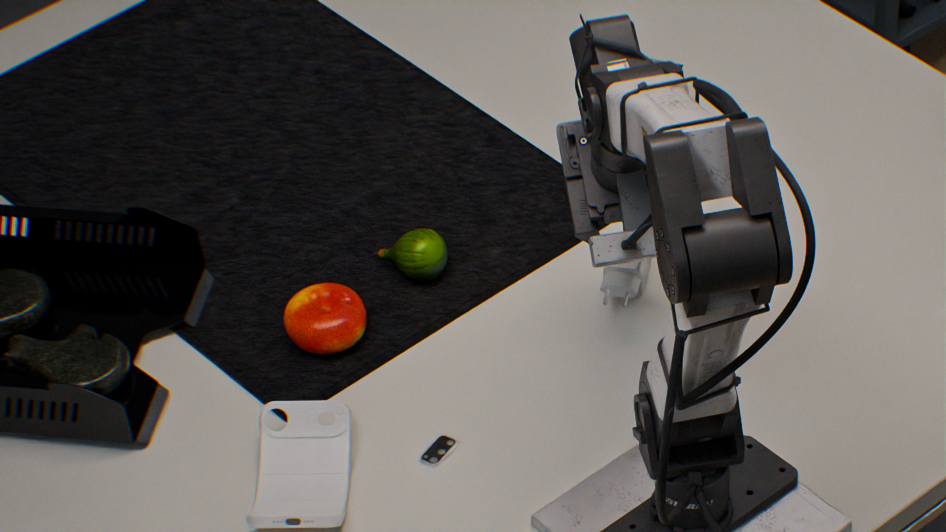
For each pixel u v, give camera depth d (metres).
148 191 2.711
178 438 2.470
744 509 2.376
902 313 2.589
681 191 2.051
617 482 2.414
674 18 2.923
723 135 2.087
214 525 2.393
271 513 2.351
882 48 2.885
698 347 2.159
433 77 2.842
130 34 2.895
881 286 2.617
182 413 2.493
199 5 2.932
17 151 2.755
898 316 2.586
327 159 2.746
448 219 2.680
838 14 2.928
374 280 2.616
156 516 2.401
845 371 2.533
